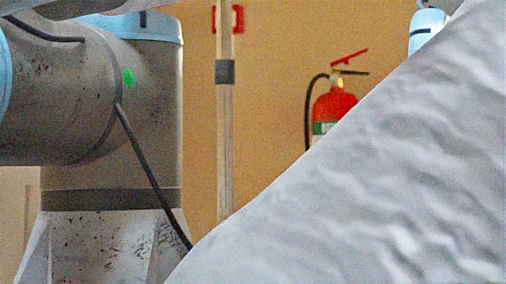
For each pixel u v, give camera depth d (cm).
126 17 76.1
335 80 347.3
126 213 74.2
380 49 357.6
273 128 364.2
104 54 72.3
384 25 358.3
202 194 368.2
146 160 73.0
